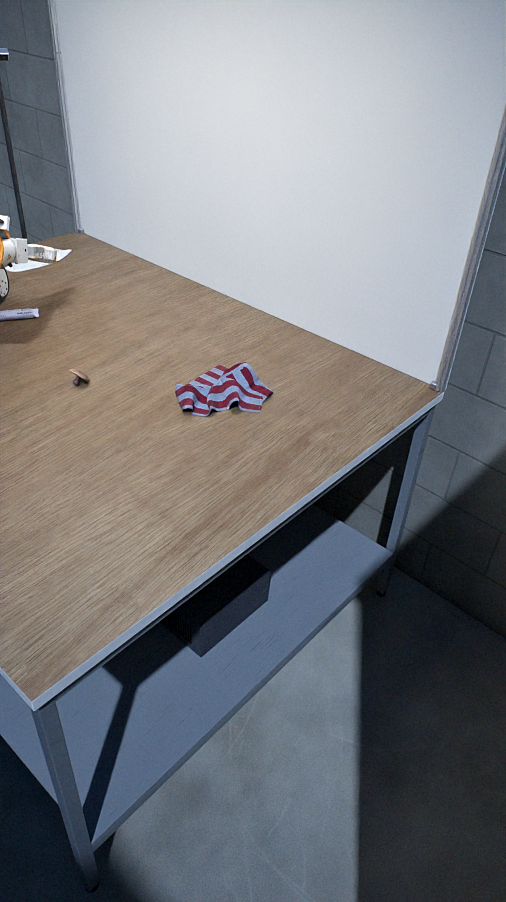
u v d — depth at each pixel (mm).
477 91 1411
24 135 2932
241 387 1700
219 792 1743
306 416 1667
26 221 3243
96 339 1938
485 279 1703
